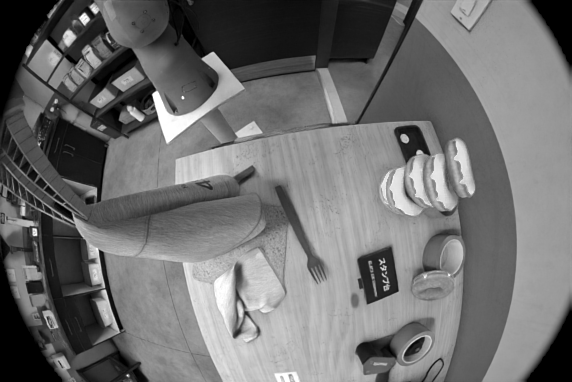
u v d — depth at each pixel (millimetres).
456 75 240
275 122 1352
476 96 209
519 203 148
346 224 335
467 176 170
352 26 1031
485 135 217
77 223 57
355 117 1348
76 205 57
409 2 1739
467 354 181
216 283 303
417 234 325
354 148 365
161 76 361
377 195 344
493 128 191
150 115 1285
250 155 367
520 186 144
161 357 936
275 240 330
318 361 274
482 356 125
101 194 1286
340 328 292
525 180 131
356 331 288
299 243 330
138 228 104
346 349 279
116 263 1138
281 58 1249
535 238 100
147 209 132
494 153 202
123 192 1279
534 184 109
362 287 296
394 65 452
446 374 216
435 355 248
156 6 164
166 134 508
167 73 362
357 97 1389
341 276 315
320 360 275
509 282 144
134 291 1088
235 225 216
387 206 324
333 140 369
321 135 372
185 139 1353
